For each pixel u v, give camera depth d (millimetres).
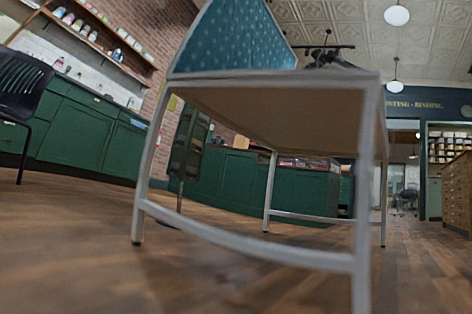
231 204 2315
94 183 750
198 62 935
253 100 939
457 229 2455
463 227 2099
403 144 10717
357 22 3725
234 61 1282
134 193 1131
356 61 4816
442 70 5158
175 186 2229
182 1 2286
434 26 3819
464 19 3642
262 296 507
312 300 579
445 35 4041
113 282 178
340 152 1921
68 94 583
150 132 595
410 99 5395
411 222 3891
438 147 4765
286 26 3680
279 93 876
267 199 1684
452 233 2441
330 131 1360
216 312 314
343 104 980
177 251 559
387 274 974
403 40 4191
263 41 1629
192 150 1108
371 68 5088
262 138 1610
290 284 675
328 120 1175
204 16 916
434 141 5003
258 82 735
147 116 1895
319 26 3761
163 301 236
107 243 289
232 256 790
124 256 294
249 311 388
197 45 906
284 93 876
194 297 327
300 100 941
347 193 4001
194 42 877
